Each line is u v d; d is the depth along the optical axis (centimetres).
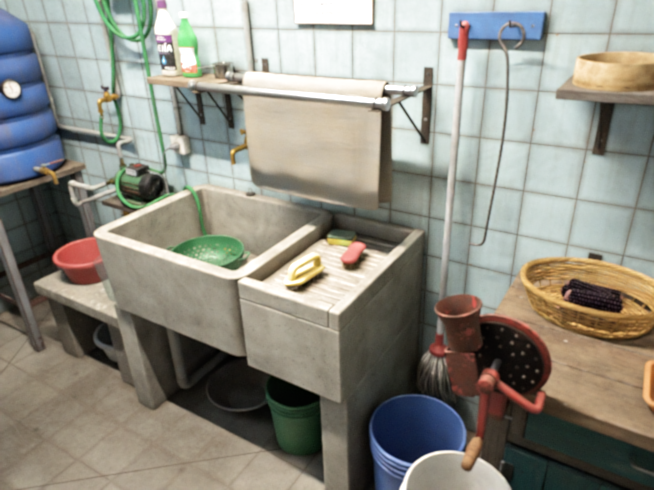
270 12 185.8
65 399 239.9
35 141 243.7
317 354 154.1
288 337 158.0
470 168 169.7
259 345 167.2
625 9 132.2
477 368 120.1
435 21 157.2
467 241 180.8
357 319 154.1
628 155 144.6
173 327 192.0
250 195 221.7
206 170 235.8
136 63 231.9
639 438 110.7
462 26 144.9
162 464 205.6
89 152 277.4
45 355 268.8
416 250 184.3
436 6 155.4
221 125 219.9
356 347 157.8
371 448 171.9
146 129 246.1
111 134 256.7
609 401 118.0
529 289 144.9
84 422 226.9
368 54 172.6
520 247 171.6
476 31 150.2
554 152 154.3
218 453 209.2
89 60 247.6
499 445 139.2
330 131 167.4
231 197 227.3
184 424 223.5
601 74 122.4
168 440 216.1
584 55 133.7
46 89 269.0
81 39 244.6
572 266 156.5
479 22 148.9
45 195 311.2
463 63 150.4
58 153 258.6
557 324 142.9
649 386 116.9
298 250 186.7
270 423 222.1
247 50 194.7
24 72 234.3
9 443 218.5
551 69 146.0
